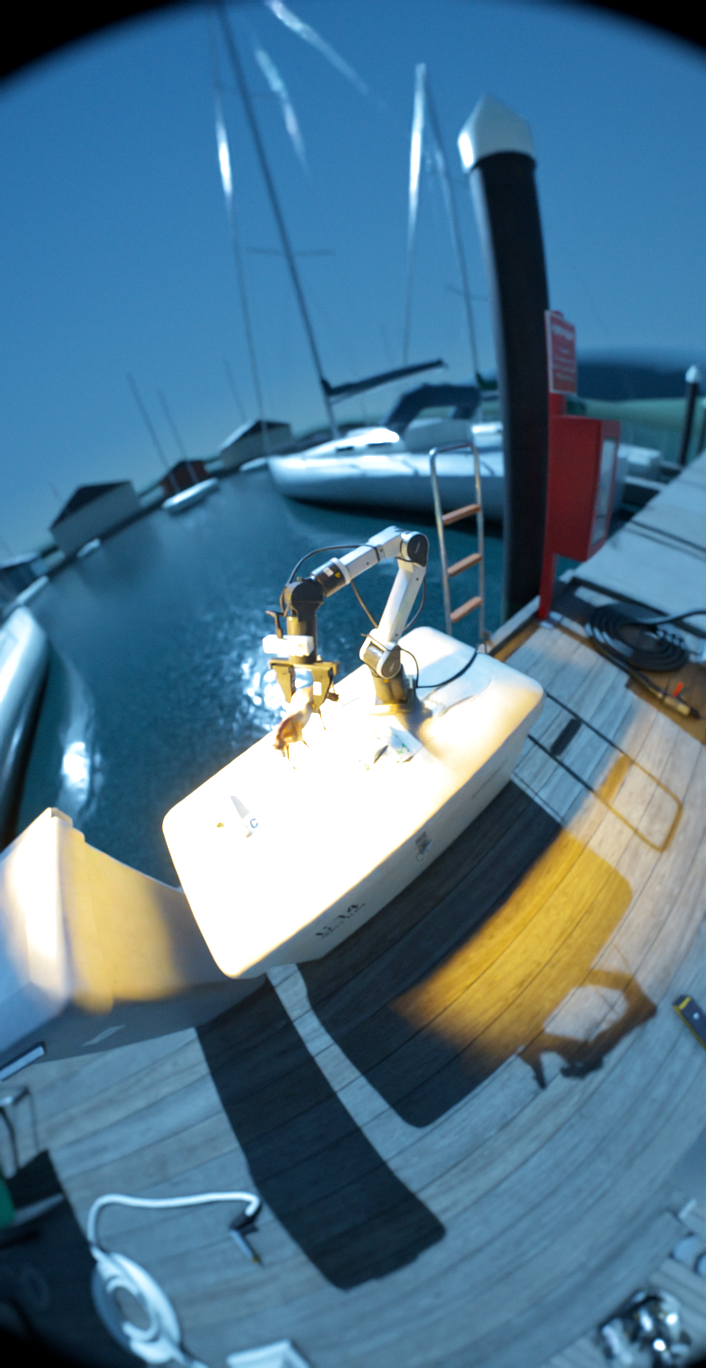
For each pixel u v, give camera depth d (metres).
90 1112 0.433
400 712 0.844
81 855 0.514
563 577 2.148
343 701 0.916
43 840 0.451
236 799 0.757
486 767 0.779
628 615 1.776
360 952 0.948
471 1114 0.504
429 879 1.093
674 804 1.011
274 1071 0.662
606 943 0.776
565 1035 0.614
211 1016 0.736
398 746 0.761
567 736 1.365
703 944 0.638
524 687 0.852
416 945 0.936
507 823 1.173
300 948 0.690
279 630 0.542
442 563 1.288
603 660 1.621
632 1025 0.562
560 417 0.955
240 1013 0.815
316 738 0.844
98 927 0.429
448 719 0.803
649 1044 0.498
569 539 1.337
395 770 0.736
